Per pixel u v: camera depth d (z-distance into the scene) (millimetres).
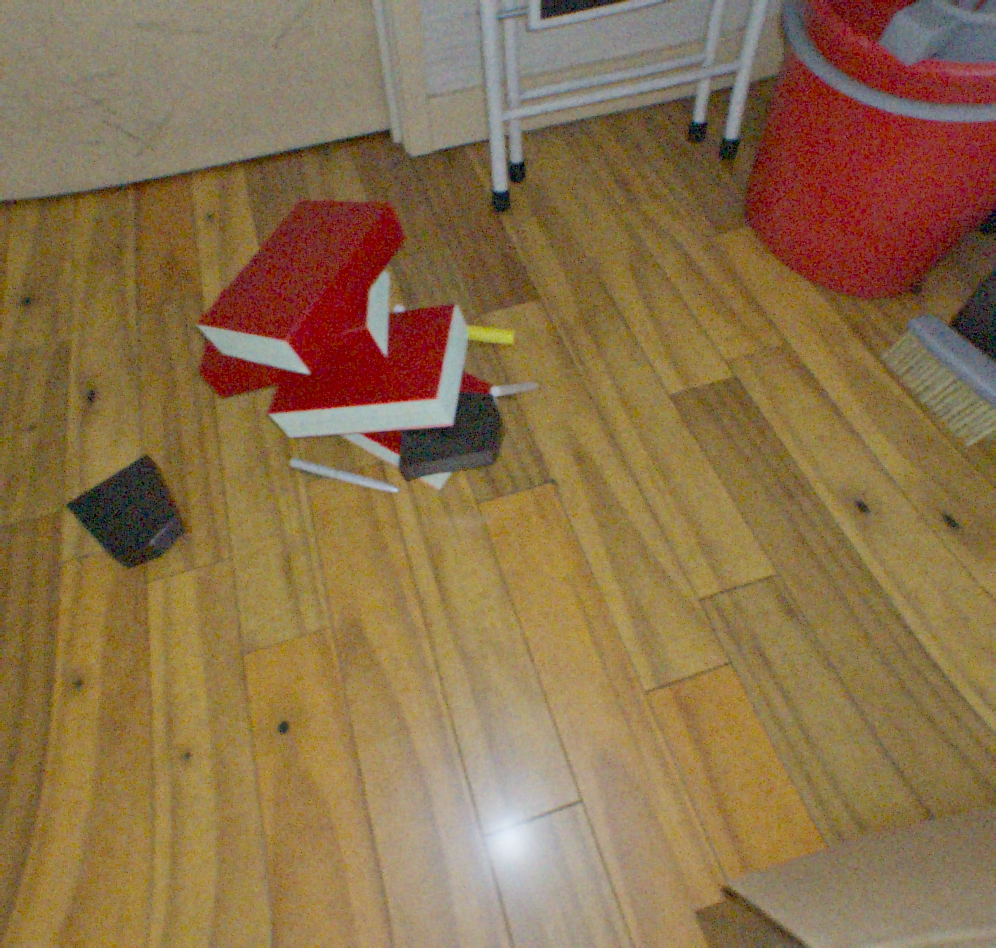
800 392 771
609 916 504
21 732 594
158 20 881
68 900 528
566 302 866
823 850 427
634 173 1011
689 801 544
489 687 600
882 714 576
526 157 1044
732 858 521
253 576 668
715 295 862
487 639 624
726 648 612
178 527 681
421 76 951
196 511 712
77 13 864
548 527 686
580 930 500
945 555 654
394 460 723
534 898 511
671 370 796
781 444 732
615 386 786
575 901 509
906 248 771
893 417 747
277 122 1022
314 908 513
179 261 936
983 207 731
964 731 569
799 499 694
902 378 777
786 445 732
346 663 616
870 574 646
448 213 974
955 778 551
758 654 608
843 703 582
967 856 387
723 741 568
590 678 601
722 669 602
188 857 535
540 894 513
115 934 515
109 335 861
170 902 521
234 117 997
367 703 596
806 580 645
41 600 662
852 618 623
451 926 504
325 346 619
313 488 722
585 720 582
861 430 739
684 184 992
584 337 831
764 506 691
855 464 715
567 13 803
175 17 882
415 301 877
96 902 525
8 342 860
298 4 905
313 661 619
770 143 843
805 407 759
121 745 584
